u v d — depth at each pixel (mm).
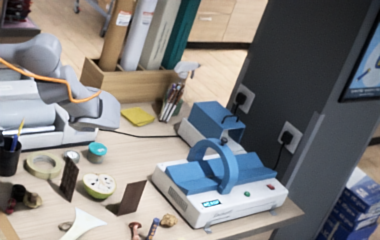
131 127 2089
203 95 4625
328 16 1834
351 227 2405
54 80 1104
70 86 1119
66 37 4833
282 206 1934
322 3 1847
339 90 1886
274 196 1843
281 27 2002
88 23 5230
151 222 1673
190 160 1847
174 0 2109
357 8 1740
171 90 2125
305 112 1959
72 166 1603
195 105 2044
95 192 1649
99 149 1828
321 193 2281
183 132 2105
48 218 1560
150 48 2206
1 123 1716
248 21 5524
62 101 1176
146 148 2000
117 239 1570
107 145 1947
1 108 1714
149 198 1766
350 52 1789
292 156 2025
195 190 1705
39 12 5142
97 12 5532
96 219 1613
